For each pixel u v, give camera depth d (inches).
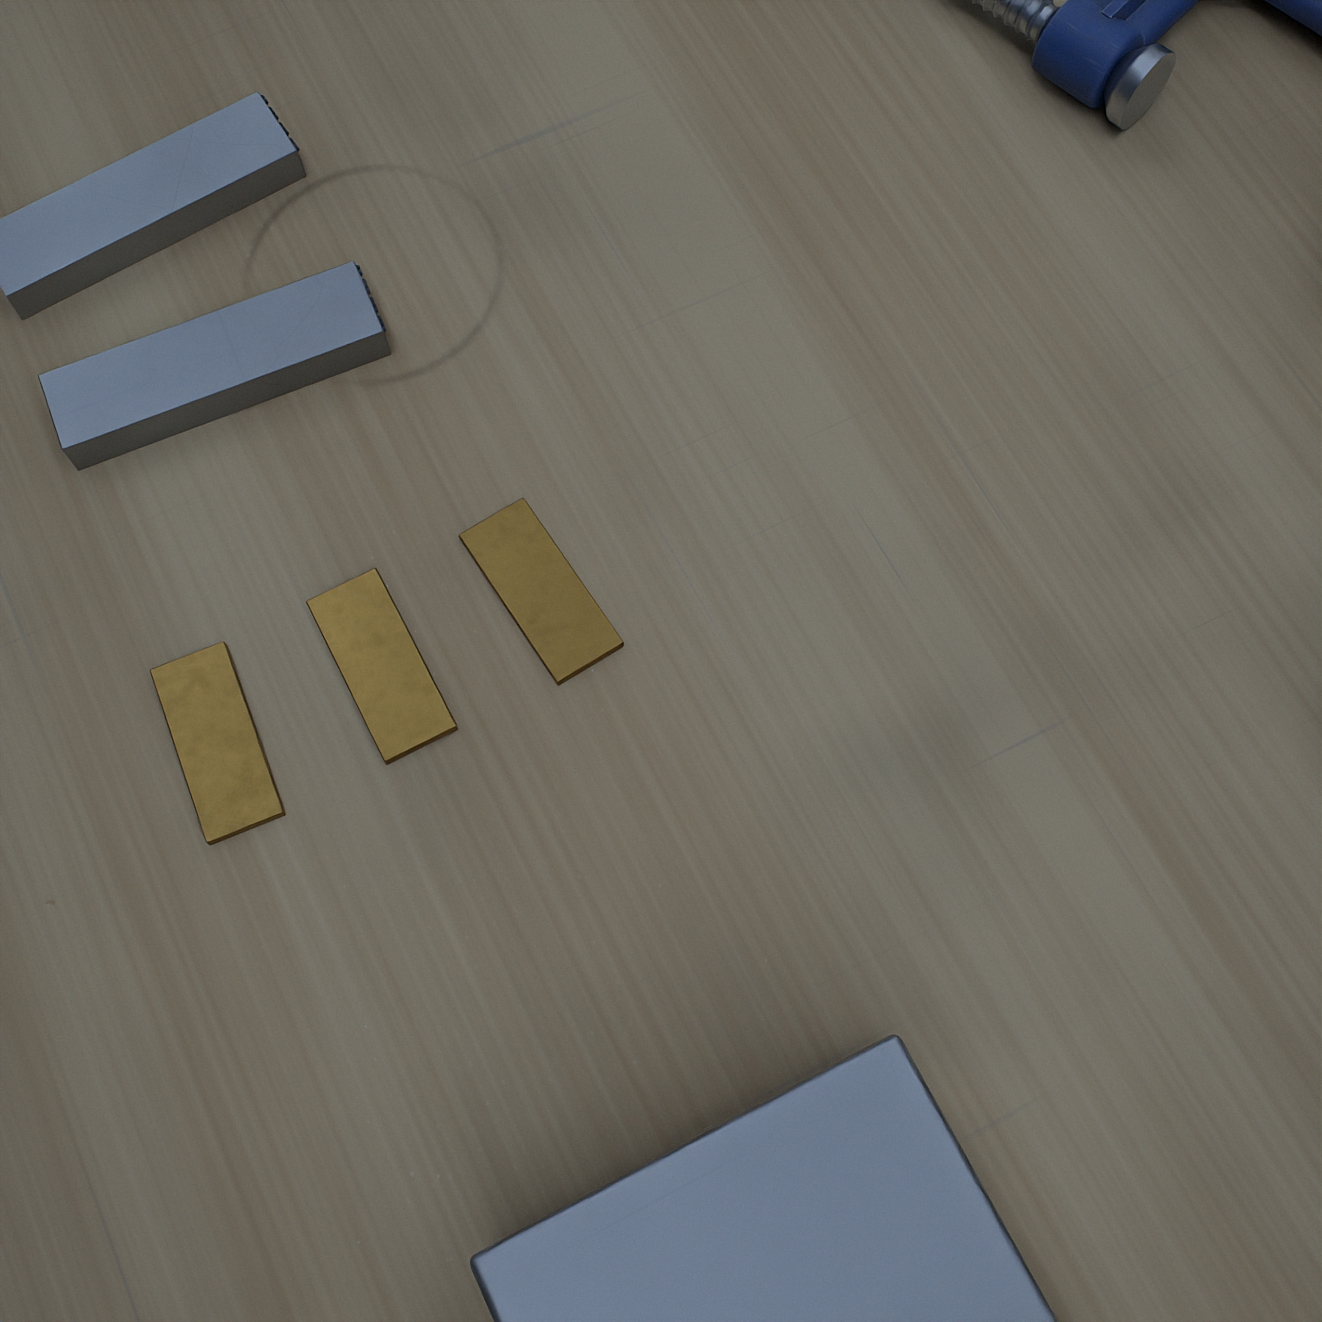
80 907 16.09
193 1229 14.98
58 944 15.96
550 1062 15.42
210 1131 15.28
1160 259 18.42
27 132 19.50
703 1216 13.39
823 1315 13.09
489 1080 15.38
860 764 16.39
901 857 16.04
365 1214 14.98
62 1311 14.75
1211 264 18.38
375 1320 14.65
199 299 18.59
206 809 16.29
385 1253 14.85
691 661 16.84
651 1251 13.30
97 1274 14.86
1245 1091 15.15
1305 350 17.95
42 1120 15.36
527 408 17.96
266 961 15.84
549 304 18.43
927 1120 13.61
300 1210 15.01
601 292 18.47
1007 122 19.15
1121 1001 15.48
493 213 18.90
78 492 17.74
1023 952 15.67
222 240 18.87
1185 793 16.19
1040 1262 14.67
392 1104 15.33
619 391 18.00
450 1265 14.80
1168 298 18.23
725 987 15.63
